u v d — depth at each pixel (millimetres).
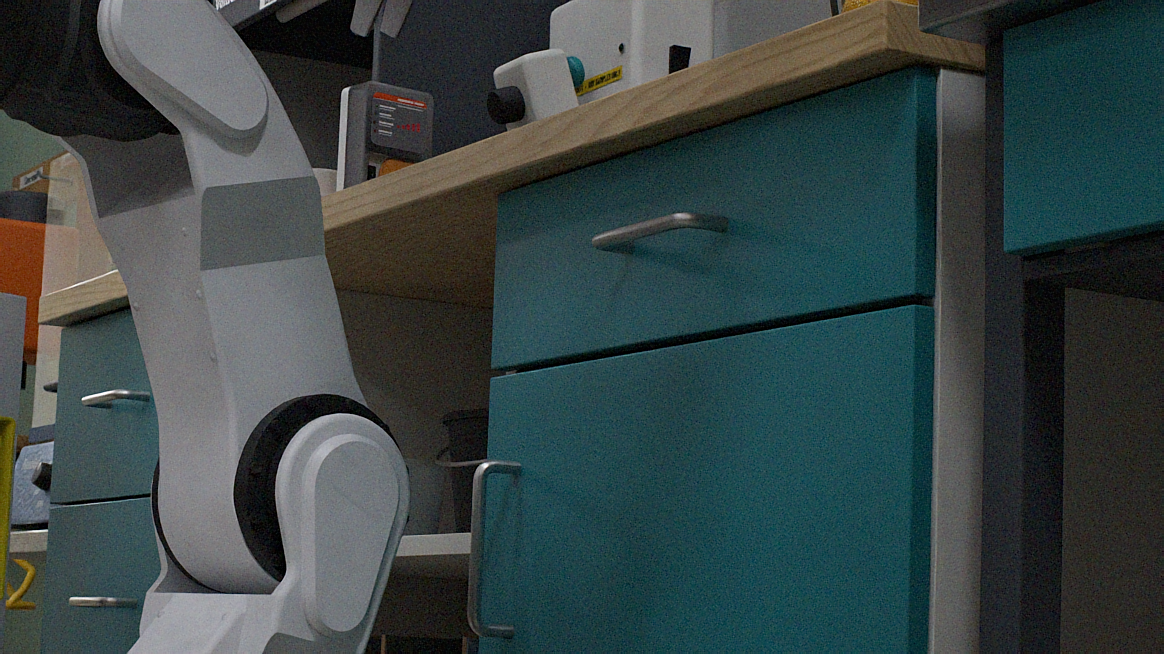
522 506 1864
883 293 1478
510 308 1917
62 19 1593
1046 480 1377
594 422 1780
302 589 1618
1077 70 1333
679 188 1708
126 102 1617
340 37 3136
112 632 2668
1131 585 1495
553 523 1818
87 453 2810
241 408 1651
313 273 1695
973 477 1450
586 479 1781
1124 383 1511
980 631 1385
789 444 1552
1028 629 1359
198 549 1696
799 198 1572
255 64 1653
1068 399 1490
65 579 2833
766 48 1574
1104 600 1484
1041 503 1373
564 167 1856
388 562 1660
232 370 1649
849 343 1505
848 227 1519
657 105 1692
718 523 1616
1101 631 1480
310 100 3106
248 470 1632
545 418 1847
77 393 2867
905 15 1466
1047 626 1365
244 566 1663
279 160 1656
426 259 2314
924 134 1469
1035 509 1371
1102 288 1395
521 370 1937
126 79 1604
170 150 1780
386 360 2541
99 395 2679
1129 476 1504
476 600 1843
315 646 1621
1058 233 1335
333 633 1621
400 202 2055
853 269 1509
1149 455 1514
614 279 1776
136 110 1627
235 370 1651
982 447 1456
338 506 1630
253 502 1632
